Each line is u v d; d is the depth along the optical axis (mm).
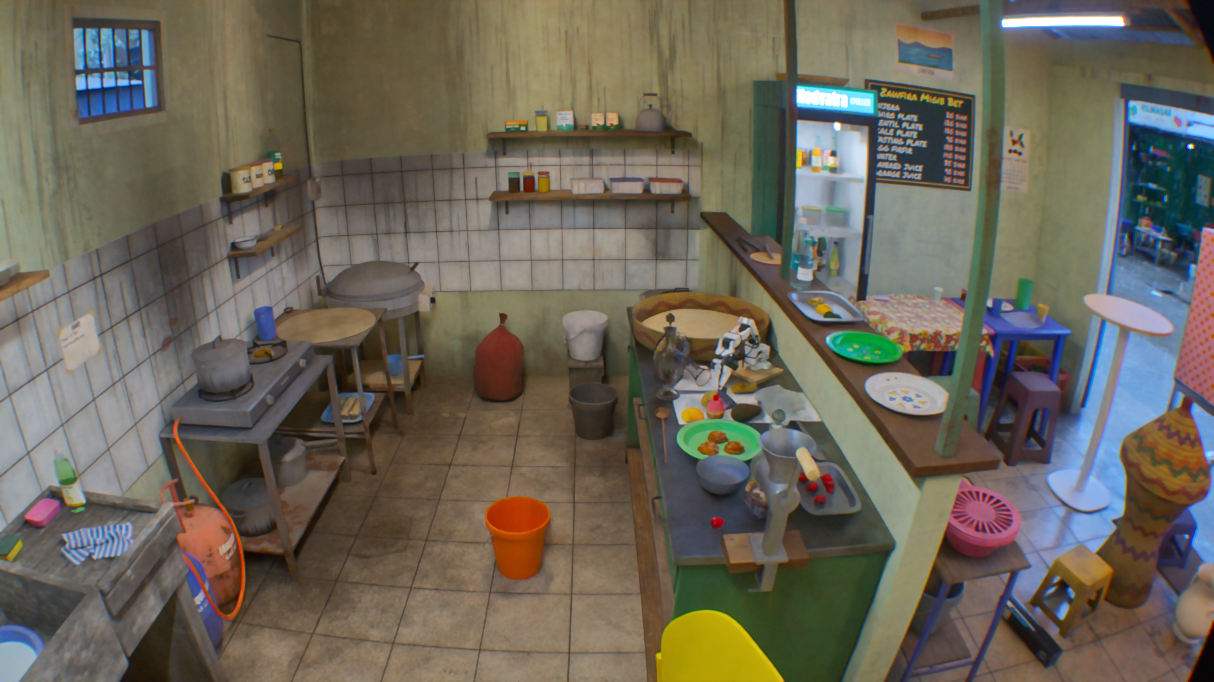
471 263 4378
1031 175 3643
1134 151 7959
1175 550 1957
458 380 4612
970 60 3449
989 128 1054
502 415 4103
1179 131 5969
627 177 4070
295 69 3848
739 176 3987
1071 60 3075
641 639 2325
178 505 2278
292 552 2672
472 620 2483
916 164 3765
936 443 1381
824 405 2068
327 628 2440
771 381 2373
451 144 4121
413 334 4609
